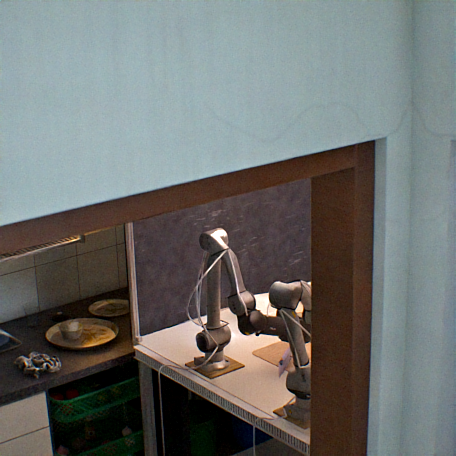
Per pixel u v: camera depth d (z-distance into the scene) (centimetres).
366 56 126.3
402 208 137.9
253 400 310.3
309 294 277.6
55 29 96.9
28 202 99.6
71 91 99.8
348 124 127.0
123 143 105.5
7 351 364.5
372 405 146.6
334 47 122.3
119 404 414.6
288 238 397.2
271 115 118.1
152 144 107.9
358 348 142.0
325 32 120.7
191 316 374.4
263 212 384.5
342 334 142.4
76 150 101.9
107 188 105.5
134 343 357.7
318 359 147.8
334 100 124.4
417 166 135.9
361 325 141.2
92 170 103.7
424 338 142.1
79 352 365.1
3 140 96.1
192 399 431.3
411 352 144.8
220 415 472.0
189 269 368.2
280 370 324.2
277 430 295.0
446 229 134.3
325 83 122.7
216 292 323.5
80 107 101.0
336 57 122.9
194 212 363.1
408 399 147.4
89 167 103.4
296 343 284.9
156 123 107.6
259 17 113.4
